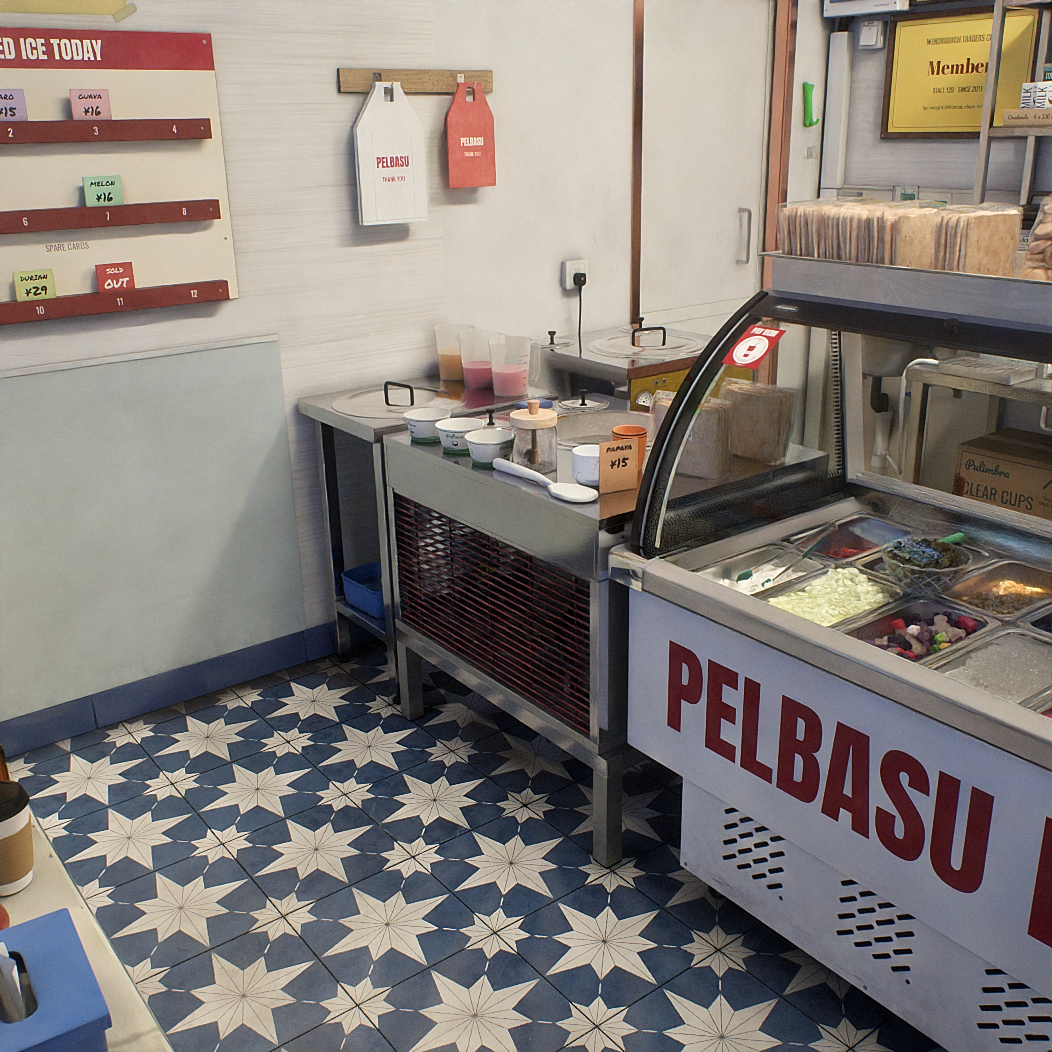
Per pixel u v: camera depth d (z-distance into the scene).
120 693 2.903
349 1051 1.868
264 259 2.845
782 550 2.168
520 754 2.736
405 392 2.977
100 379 2.670
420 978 2.024
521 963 2.055
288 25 2.729
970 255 1.834
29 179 2.456
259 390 2.926
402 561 2.765
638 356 3.112
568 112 3.301
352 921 2.173
